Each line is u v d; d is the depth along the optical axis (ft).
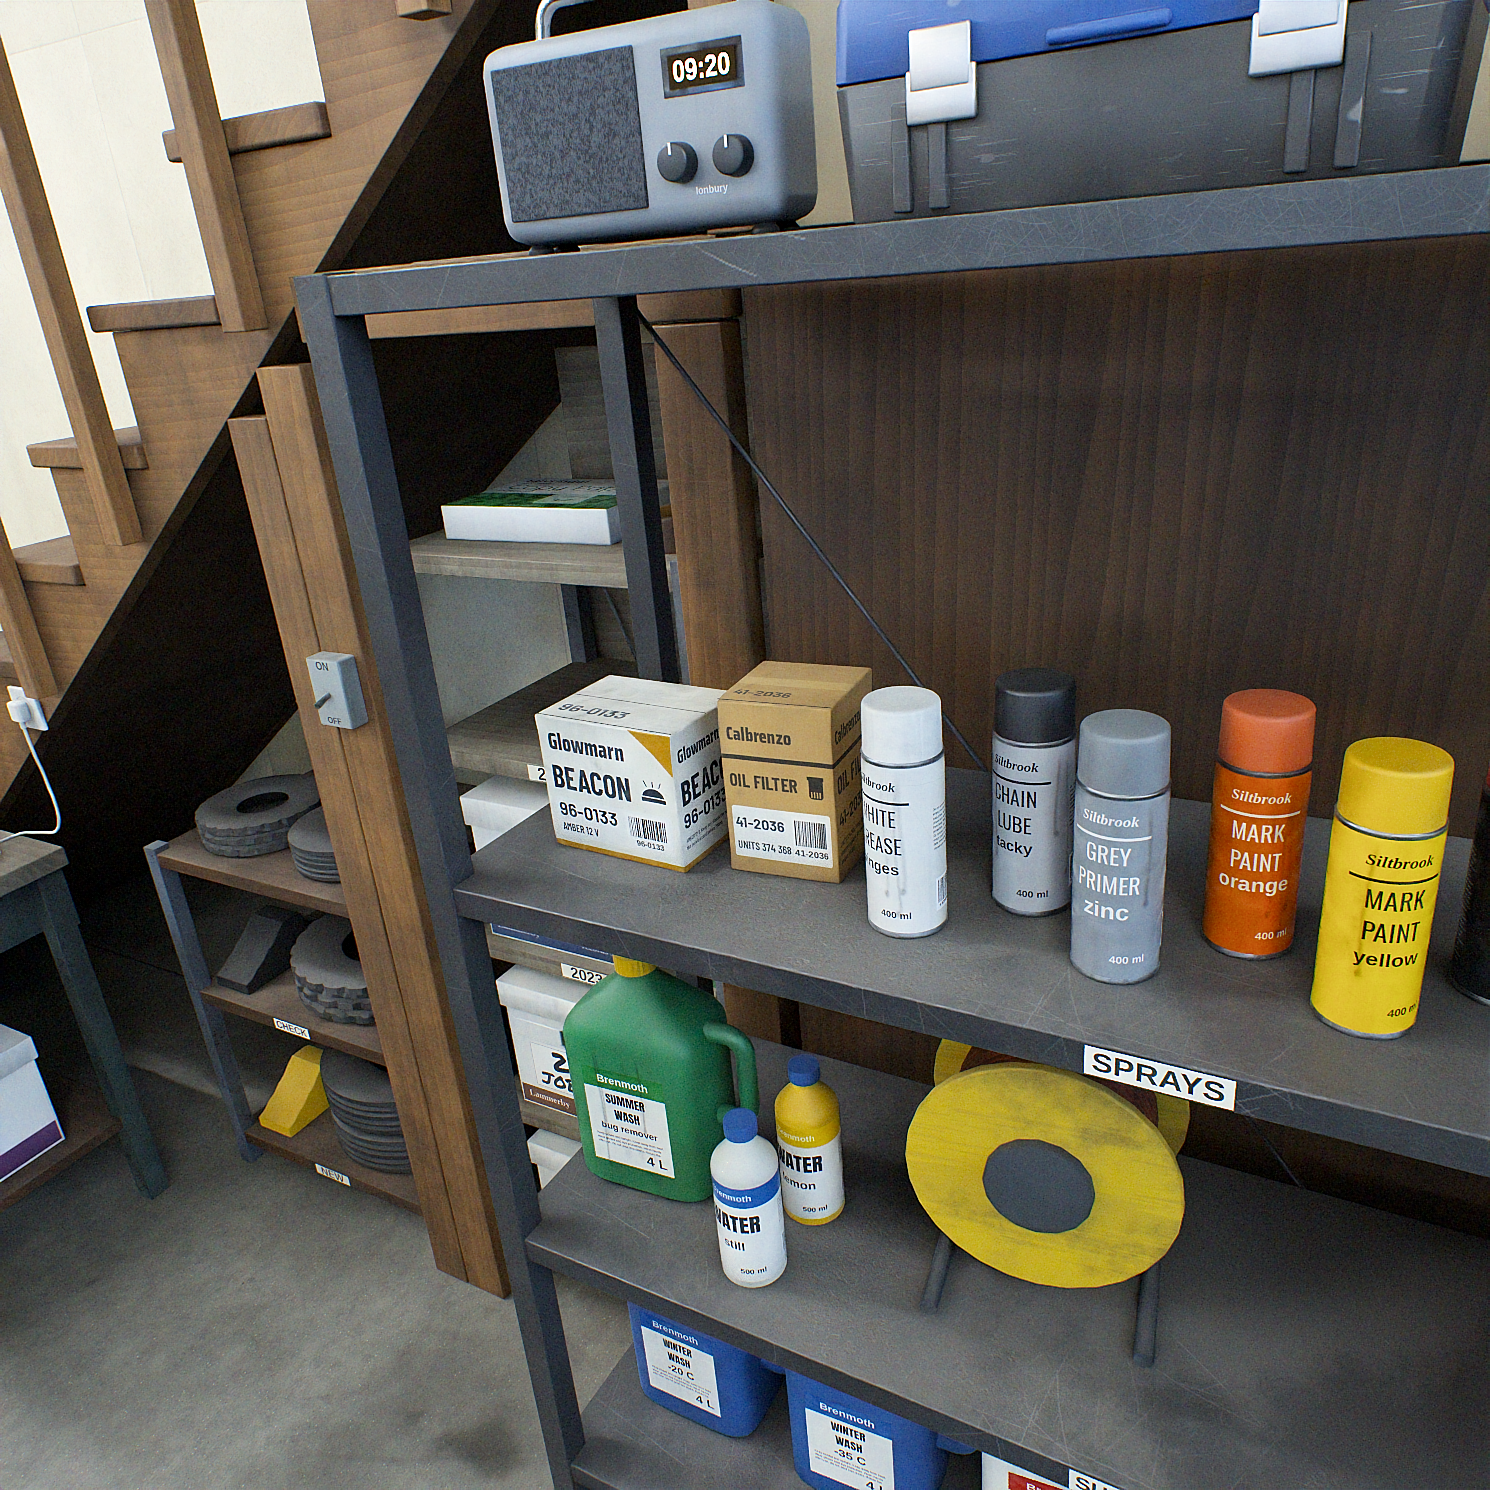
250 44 8.537
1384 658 3.528
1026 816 3.094
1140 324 3.508
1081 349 3.616
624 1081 4.144
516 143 3.028
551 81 2.920
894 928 3.157
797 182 2.853
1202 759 3.918
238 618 8.063
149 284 10.004
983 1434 3.387
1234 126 2.127
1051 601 3.966
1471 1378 3.407
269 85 8.594
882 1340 3.684
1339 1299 3.688
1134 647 3.887
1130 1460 3.263
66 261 10.411
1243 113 2.112
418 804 3.539
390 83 4.435
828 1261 3.988
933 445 3.961
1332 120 2.048
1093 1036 2.718
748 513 4.487
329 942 8.035
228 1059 8.462
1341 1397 3.385
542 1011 6.484
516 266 2.662
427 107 4.487
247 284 5.034
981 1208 3.615
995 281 3.663
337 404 3.080
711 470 4.389
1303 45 2.007
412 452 7.462
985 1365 3.573
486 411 7.661
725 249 2.403
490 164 5.148
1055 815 3.092
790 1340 3.711
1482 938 2.666
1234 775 2.795
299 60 8.381
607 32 2.832
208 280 9.646
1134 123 2.209
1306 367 3.340
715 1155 3.812
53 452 6.281
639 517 4.291
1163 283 3.436
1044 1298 3.780
